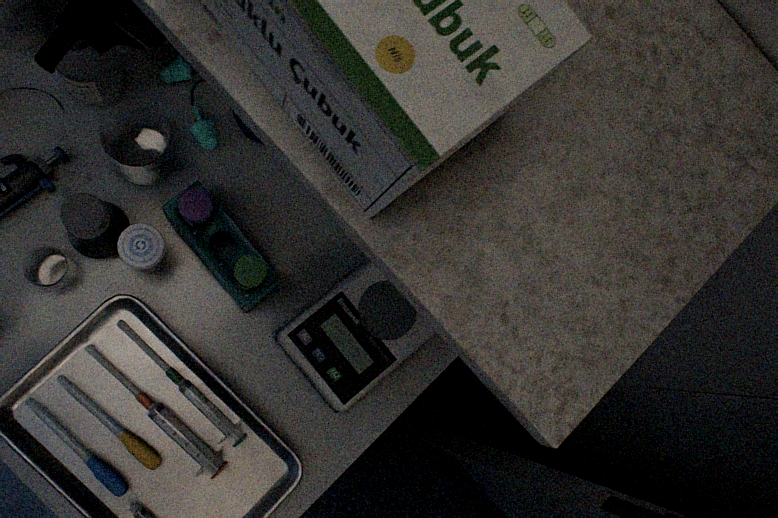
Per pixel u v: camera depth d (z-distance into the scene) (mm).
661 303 429
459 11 302
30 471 794
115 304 822
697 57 455
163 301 846
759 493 959
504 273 409
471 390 1793
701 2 461
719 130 452
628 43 445
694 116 449
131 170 856
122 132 859
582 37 312
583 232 423
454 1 302
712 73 456
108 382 821
